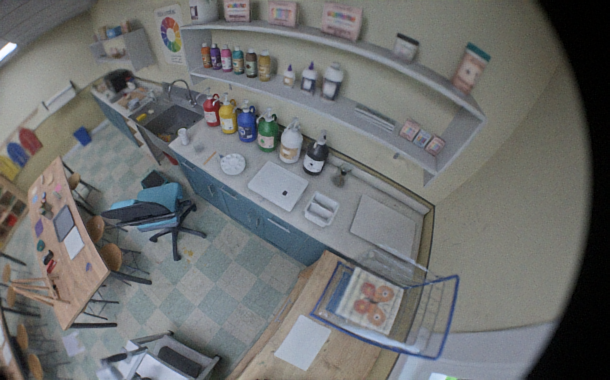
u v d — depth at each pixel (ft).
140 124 5.379
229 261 5.750
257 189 3.756
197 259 5.737
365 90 2.748
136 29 4.449
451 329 1.166
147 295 4.845
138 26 4.448
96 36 5.834
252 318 4.702
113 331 3.848
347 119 2.643
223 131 4.899
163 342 3.529
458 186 2.557
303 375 1.968
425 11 1.271
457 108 1.842
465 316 1.089
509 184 1.215
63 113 7.198
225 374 3.585
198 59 3.722
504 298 0.685
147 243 5.931
